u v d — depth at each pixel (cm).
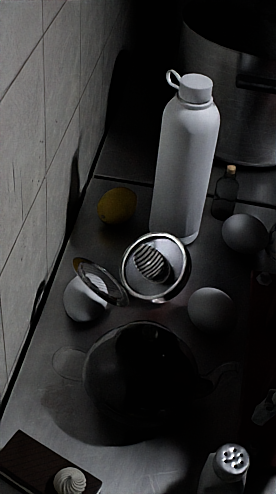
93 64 101.0
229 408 77.8
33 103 69.4
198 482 71.0
